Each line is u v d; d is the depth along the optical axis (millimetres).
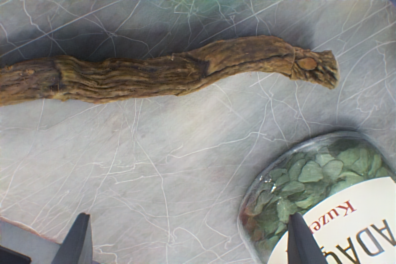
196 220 384
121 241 371
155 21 290
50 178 322
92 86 277
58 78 271
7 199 320
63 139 311
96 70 279
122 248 375
